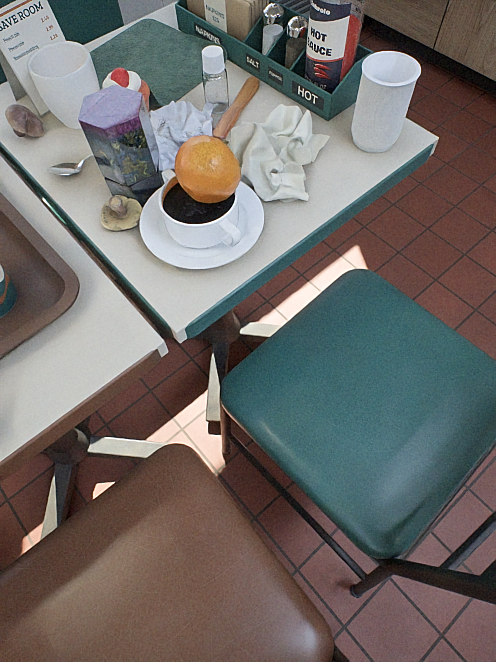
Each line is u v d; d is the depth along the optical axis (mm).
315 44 648
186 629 618
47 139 716
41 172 681
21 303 566
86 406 509
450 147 1748
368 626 1022
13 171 684
